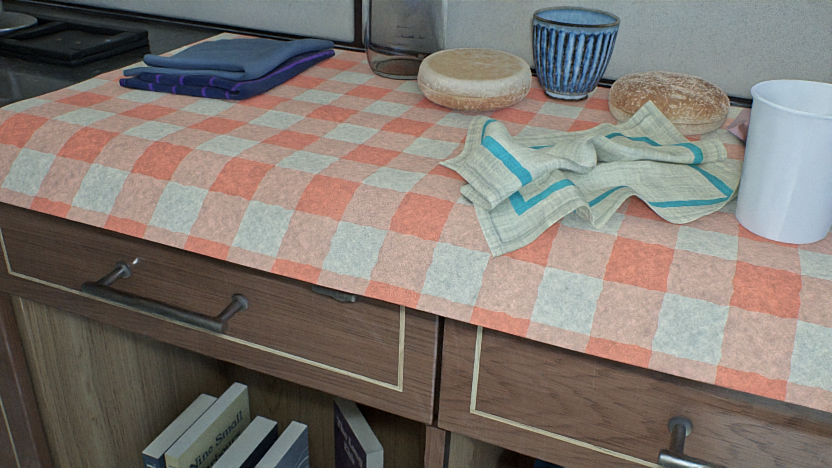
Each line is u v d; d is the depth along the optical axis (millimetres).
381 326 615
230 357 703
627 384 548
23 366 867
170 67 754
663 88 689
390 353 624
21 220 736
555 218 496
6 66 812
